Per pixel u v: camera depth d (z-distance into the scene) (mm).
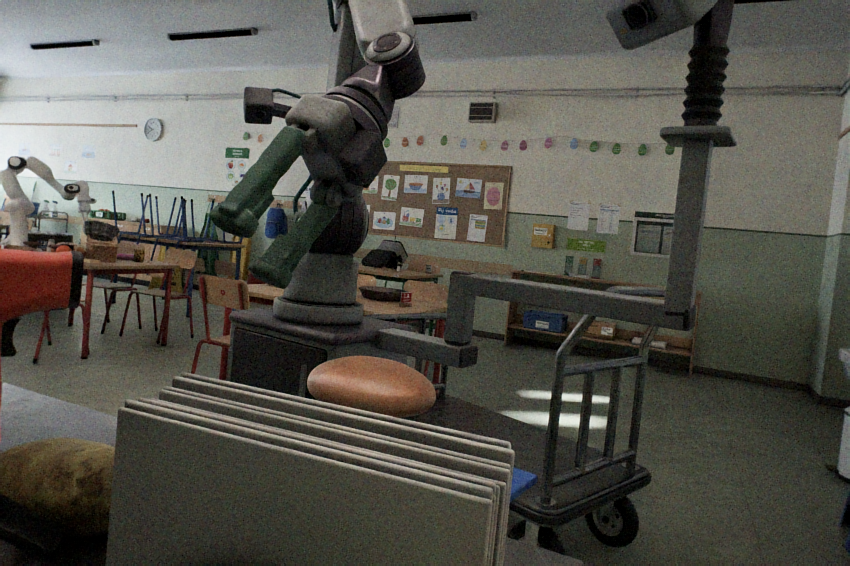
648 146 5841
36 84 9755
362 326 784
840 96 5185
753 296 5465
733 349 5533
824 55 5234
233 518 223
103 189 9088
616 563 1999
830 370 4803
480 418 2516
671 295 547
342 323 770
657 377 5265
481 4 5089
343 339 711
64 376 3528
